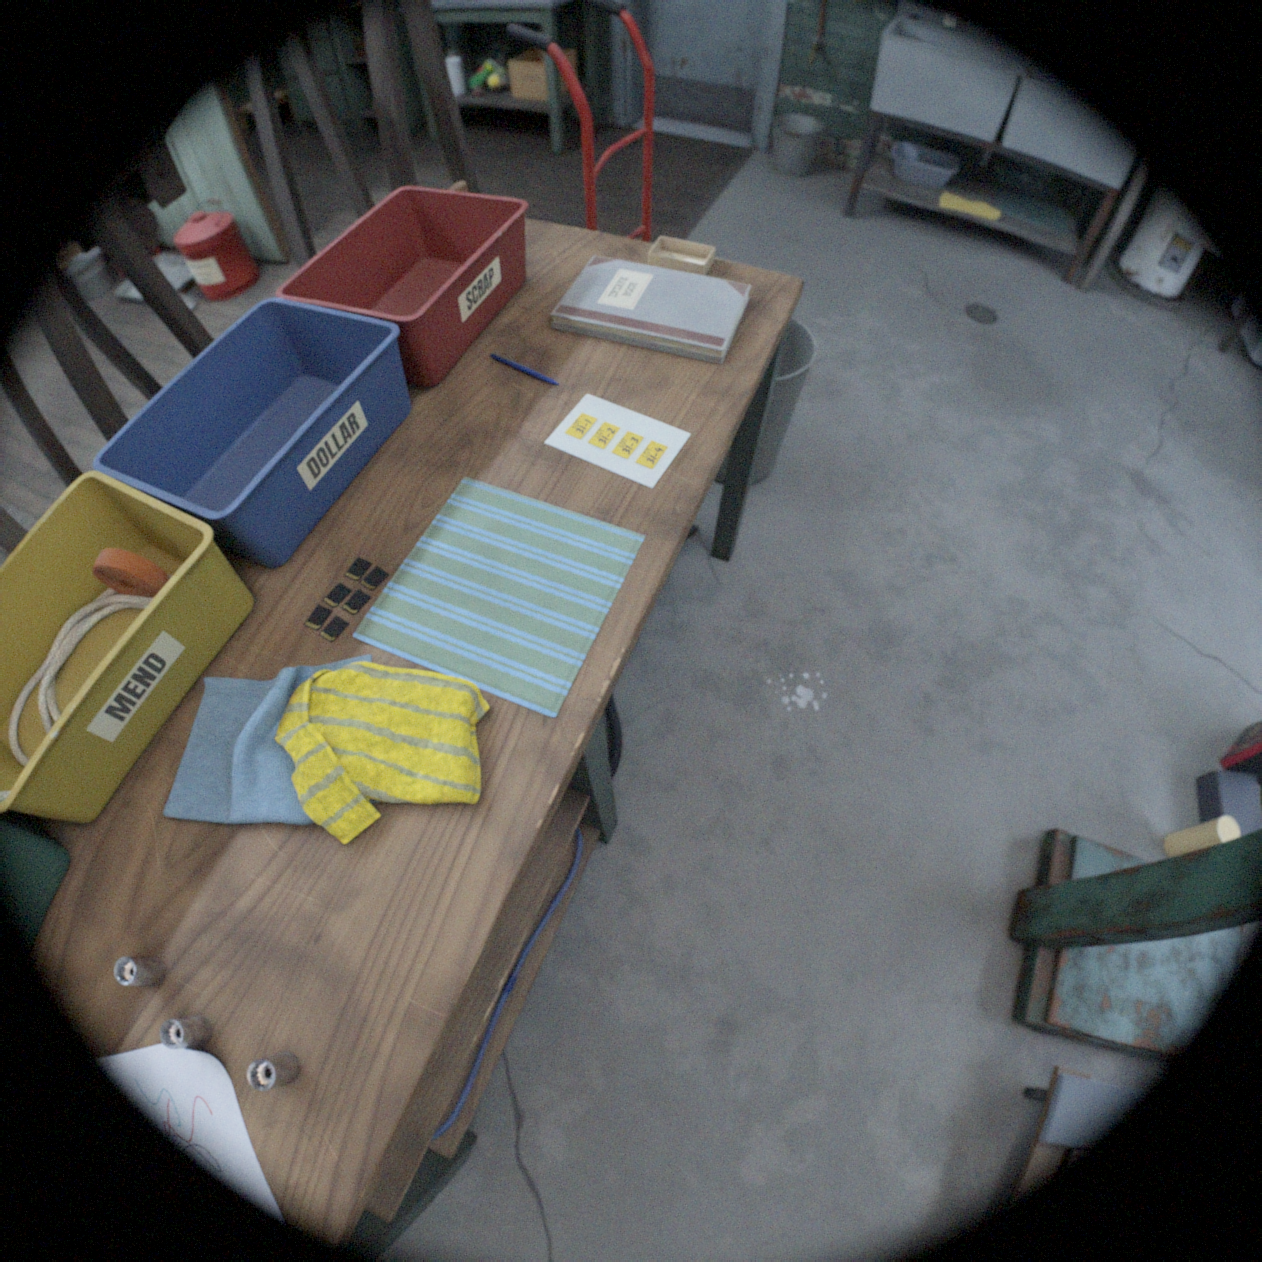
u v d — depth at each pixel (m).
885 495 1.942
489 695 0.688
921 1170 1.085
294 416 0.904
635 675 1.635
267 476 0.680
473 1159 1.109
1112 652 1.668
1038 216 2.613
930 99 2.213
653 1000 1.266
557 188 2.944
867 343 2.322
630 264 1.059
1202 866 0.812
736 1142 1.129
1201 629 1.705
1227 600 1.758
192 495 0.830
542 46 1.006
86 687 0.539
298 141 3.432
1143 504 1.945
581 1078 1.190
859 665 1.650
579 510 0.817
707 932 1.333
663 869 1.399
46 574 0.666
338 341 0.857
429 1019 0.531
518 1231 1.041
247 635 0.725
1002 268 2.643
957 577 1.790
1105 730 1.553
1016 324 2.422
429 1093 0.765
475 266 0.896
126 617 0.732
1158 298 2.609
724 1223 1.051
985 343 2.347
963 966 1.286
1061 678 1.629
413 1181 0.833
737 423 0.915
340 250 0.929
